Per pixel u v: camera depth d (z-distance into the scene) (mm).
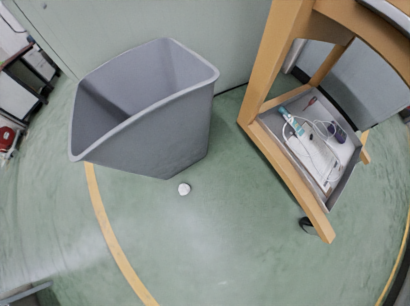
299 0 81
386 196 512
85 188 488
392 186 542
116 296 309
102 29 153
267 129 427
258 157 585
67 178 494
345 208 497
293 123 474
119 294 317
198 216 487
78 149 146
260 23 365
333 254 411
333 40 210
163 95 435
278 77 828
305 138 471
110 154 173
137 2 145
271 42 176
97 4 95
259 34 424
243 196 521
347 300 274
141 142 207
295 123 475
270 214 496
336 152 457
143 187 516
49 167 502
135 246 422
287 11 108
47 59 867
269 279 391
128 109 384
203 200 510
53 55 109
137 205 486
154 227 460
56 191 455
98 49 187
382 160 631
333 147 470
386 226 424
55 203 429
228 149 593
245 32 390
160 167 361
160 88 401
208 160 571
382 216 457
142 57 269
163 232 456
